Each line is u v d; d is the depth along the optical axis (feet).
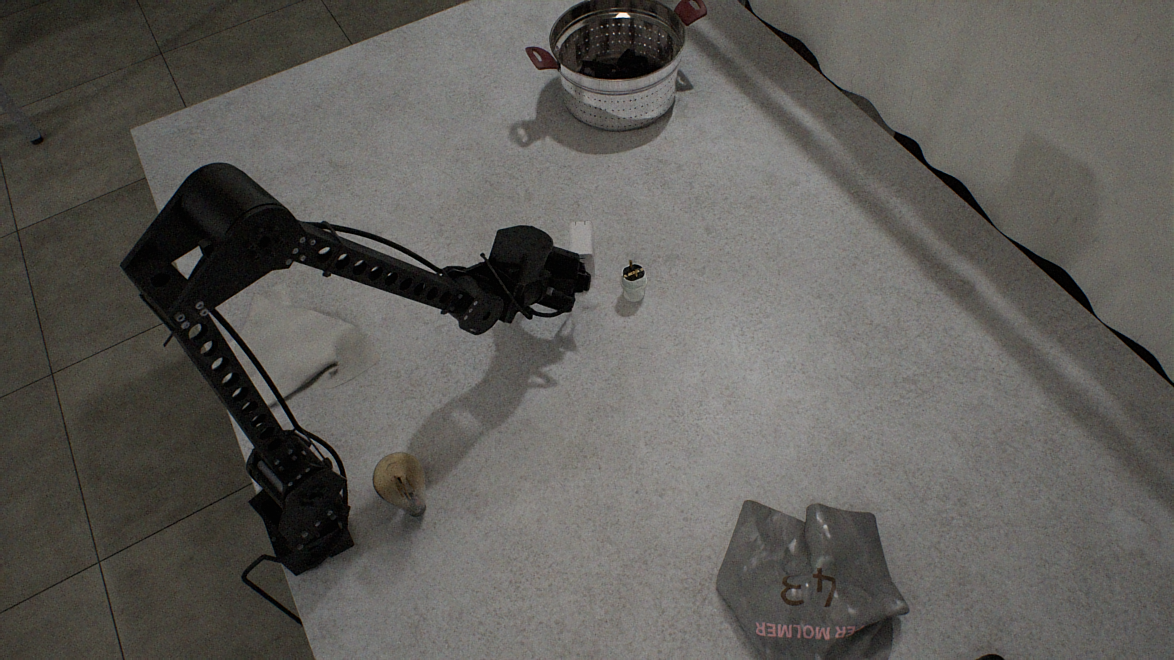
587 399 3.986
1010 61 3.970
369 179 4.883
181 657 5.839
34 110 9.253
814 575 3.266
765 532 3.536
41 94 9.404
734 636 3.344
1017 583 3.401
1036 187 4.087
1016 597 3.370
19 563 6.287
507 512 3.688
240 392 2.872
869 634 3.254
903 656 3.267
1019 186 4.180
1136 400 3.833
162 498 6.531
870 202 4.586
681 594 3.448
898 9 4.475
